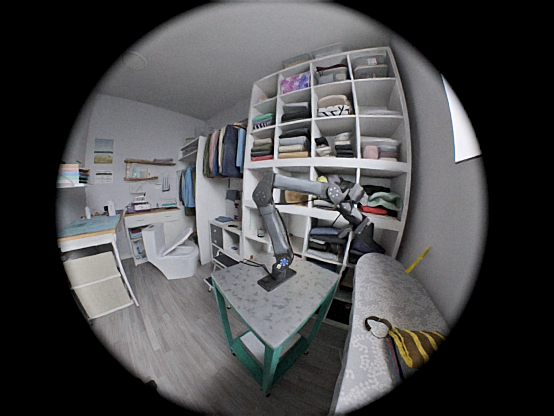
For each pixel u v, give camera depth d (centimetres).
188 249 171.9
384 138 85.0
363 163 72.5
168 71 86.1
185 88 125.7
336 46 64.8
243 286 46.0
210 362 54.3
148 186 173.9
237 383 43.2
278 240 47.3
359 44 54.9
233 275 52.2
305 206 107.8
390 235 76.6
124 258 140.2
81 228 48.8
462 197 20.4
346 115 73.1
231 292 41.8
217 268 182.0
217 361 56.3
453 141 21.9
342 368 15.7
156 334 60.8
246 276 52.6
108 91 69.9
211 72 106.4
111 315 53.9
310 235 113.0
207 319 93.1
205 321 90.3
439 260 28.5
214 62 91.3
